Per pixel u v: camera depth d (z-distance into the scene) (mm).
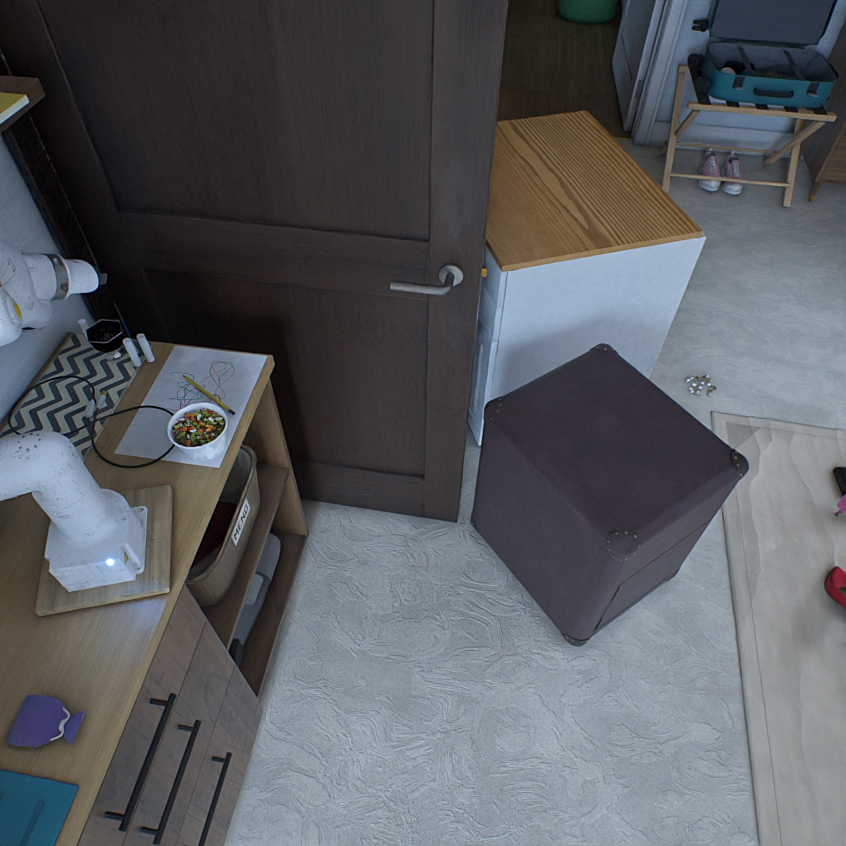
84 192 1350
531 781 1635
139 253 1454
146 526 1103
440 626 1894
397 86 1082
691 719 1729
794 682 1782
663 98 3502
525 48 4581
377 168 1204
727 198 3350
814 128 3000
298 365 1668
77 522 956
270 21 1037
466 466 2260
